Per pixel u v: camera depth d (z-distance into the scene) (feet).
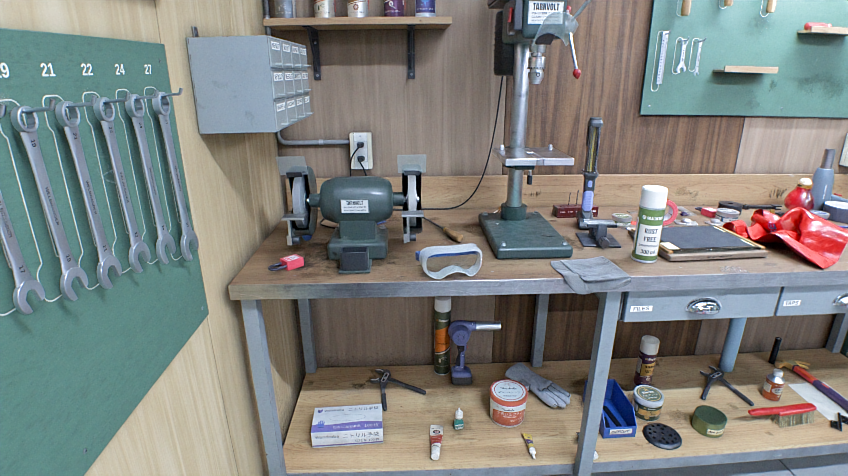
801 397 5.587
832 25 5.111
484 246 4.450
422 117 5.376
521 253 4.103
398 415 5.461
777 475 5.253
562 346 6.487
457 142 5.487
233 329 3.928
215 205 3.601
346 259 3.833
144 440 2.516
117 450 2.267
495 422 5.309
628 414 5.209
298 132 5.383
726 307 3.990
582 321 6.364
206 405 3.344
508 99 5.343
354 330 6.282
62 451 1.832
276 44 3.307
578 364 6.383
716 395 5.689
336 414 5.167
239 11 4.151
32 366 1.697
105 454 2.170
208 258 3.454
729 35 5.126
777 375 5.473
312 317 6.195
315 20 4.448
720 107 5.398
